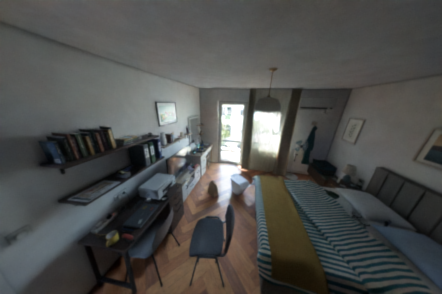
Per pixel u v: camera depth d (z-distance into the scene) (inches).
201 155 137.09
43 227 46.66
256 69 61.42
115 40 39.43
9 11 31.58
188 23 27.93
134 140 66.35
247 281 66.44
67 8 27.49
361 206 81.69
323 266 53.79
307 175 163.08
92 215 59.30
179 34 32.62
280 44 35.69
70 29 35.94
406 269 55.22
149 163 73.63
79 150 47.20
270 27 28.13
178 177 112.85
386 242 66.76
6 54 37.81
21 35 39.69
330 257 57.19
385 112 97.21
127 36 36.13
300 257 54.90
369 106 109.33
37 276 47.58
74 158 45.98
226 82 104.36
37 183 44.04
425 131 76.99
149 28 31.10
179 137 115.18
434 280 53.23
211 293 62.32
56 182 47.72
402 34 32.41
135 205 71.32
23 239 43.45
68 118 48.66
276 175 159.46
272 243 59.66
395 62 52.60
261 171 167.11
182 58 50.37
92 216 59.36
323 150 151.87
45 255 48.28
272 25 27.45
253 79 87.12
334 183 115.14
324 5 22.42
